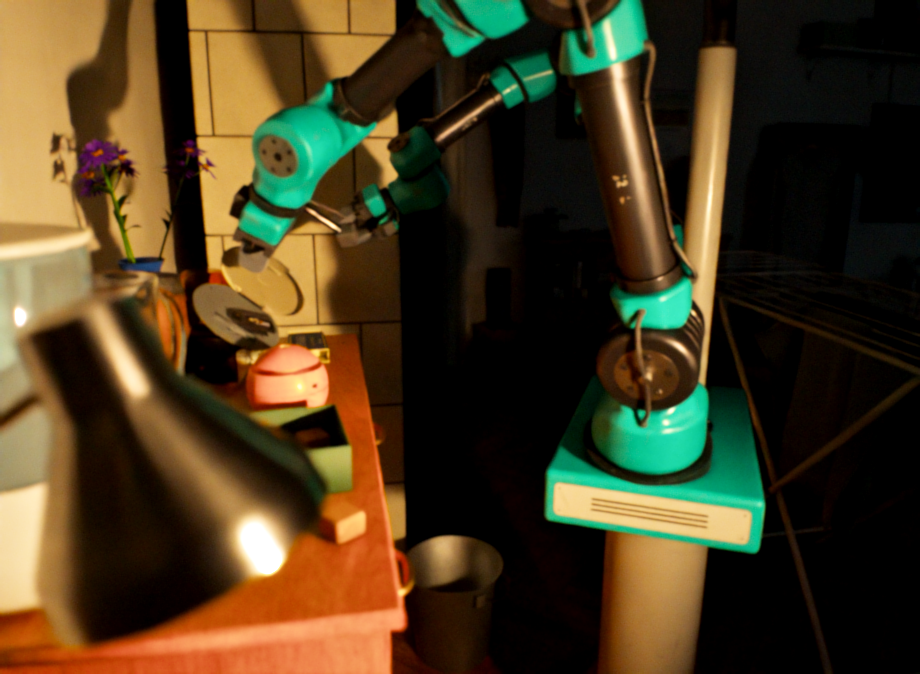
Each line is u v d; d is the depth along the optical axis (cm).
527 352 428.8
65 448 29.1
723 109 101.8
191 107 238.3
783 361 174.7
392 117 177.8
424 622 175.0
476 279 410.9
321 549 63.0
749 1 399.9
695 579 117.8
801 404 173.1
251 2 165.3
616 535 119.2
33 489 51.3
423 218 570.2
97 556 27.4
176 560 27.3
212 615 54.0
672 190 420.1
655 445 93.8
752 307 172.8
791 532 168.7
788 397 182.6
